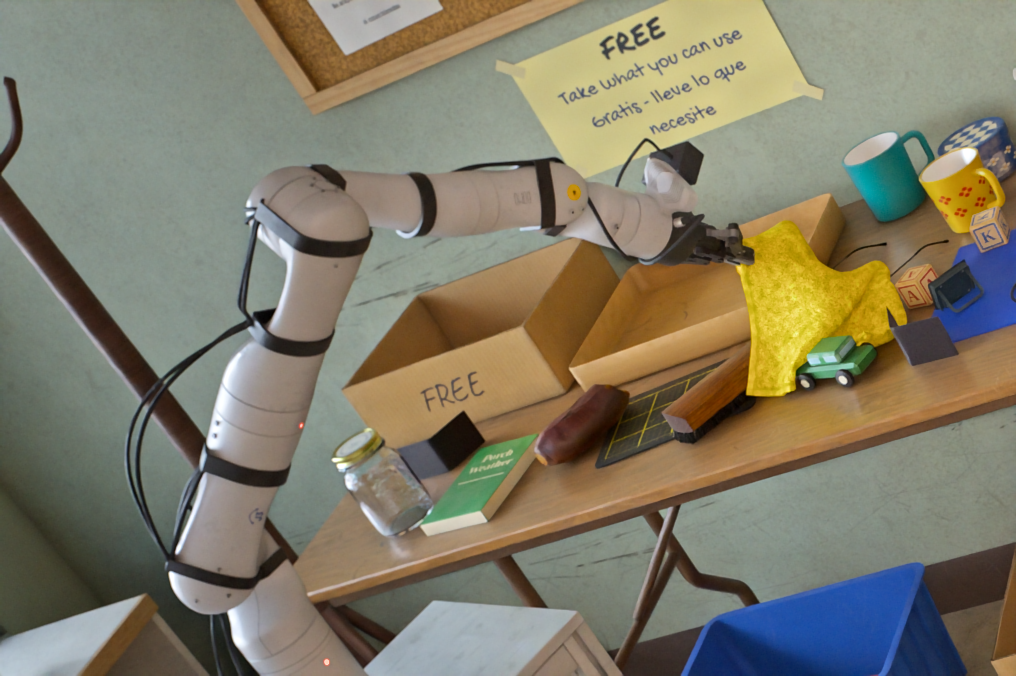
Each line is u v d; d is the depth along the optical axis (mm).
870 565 3510
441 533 2771
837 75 2972
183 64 3177
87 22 3165
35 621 3794
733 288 3011
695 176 2503
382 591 2850
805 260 2612
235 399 2135
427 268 3318
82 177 3343
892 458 3365
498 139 3147
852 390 2552
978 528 3417
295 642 2296
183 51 3163
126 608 3557
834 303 2611
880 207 2937
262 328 2097
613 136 3103
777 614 3393
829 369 2573
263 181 2072
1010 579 3136
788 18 2934
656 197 2449
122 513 3782
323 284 2083
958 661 3327
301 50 3106
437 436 2919
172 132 3256
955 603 3518
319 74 3125
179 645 3622
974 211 2769
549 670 2417
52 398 3646
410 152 3192
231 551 2212
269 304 3425
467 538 2718
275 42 3097
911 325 2491
